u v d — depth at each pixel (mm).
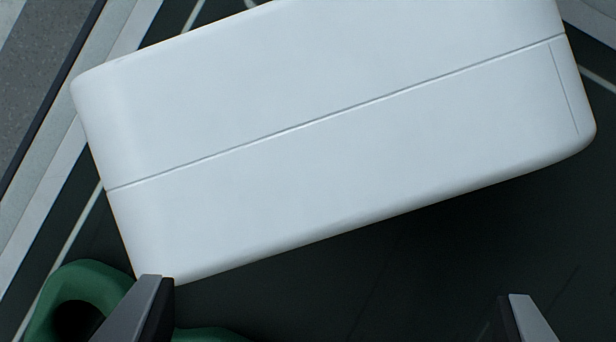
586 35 299
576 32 299
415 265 312
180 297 325
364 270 315
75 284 314
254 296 321
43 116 329
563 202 304
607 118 300
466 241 309
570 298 306
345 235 315
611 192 301
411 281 313
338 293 317
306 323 319
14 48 1279
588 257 304
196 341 310
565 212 304
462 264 310
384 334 316
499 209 307
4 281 333
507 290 309
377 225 313
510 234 307
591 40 298
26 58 1278
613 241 302
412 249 312
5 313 335
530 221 306
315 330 319
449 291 311
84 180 327
